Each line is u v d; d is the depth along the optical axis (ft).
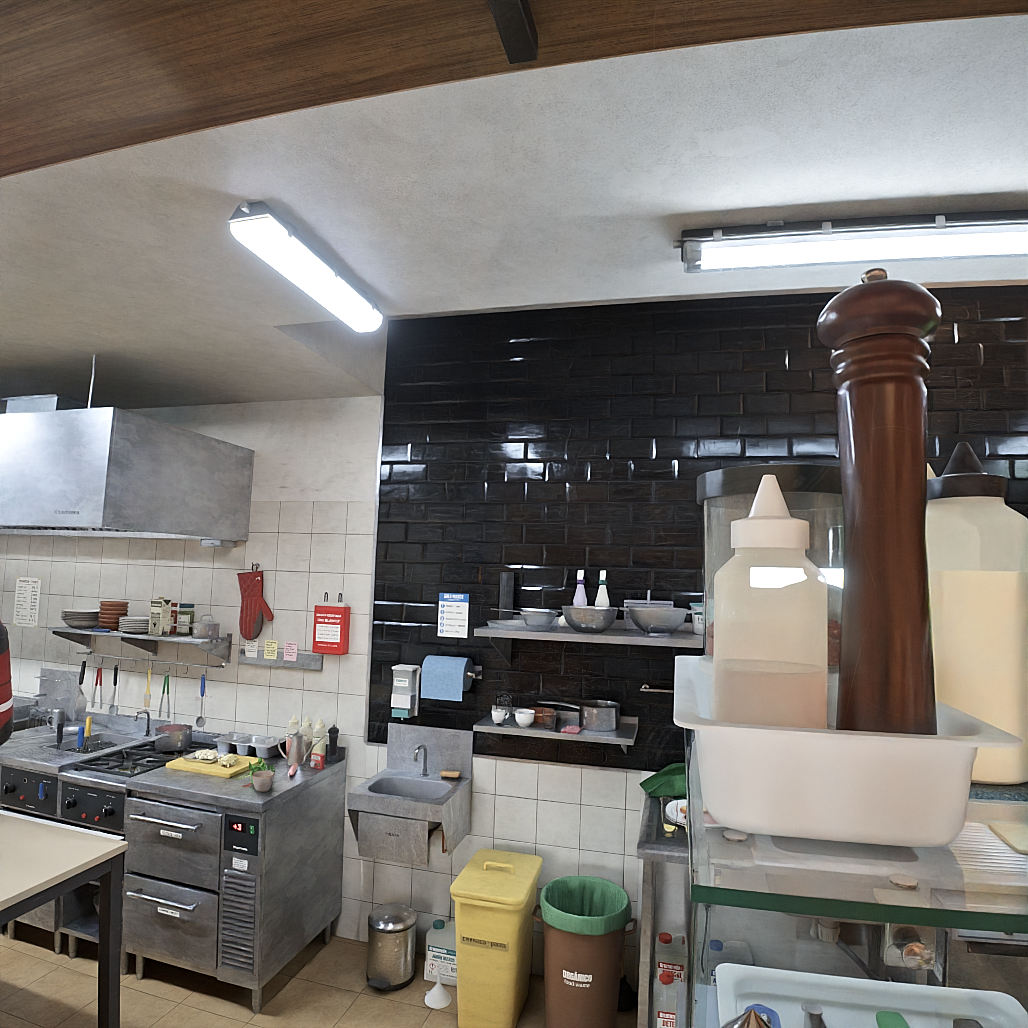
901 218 4.929
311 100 1.739
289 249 5.420
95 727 11.384
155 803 8.622
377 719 10.346
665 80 3.704
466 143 4.359
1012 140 3.971
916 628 1.120
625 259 5.939
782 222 5.145
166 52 1.554
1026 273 5.720
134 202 5.113
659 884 9.039
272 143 4.380
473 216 5.293
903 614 1.123
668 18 1.433
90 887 9.440
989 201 4.666
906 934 0.884
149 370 9.735
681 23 1.445
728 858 1.101
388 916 9.066
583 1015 7.639
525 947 8.446
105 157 4.508
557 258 5.971
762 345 9.455
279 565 11.065
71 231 5.564
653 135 4.205
